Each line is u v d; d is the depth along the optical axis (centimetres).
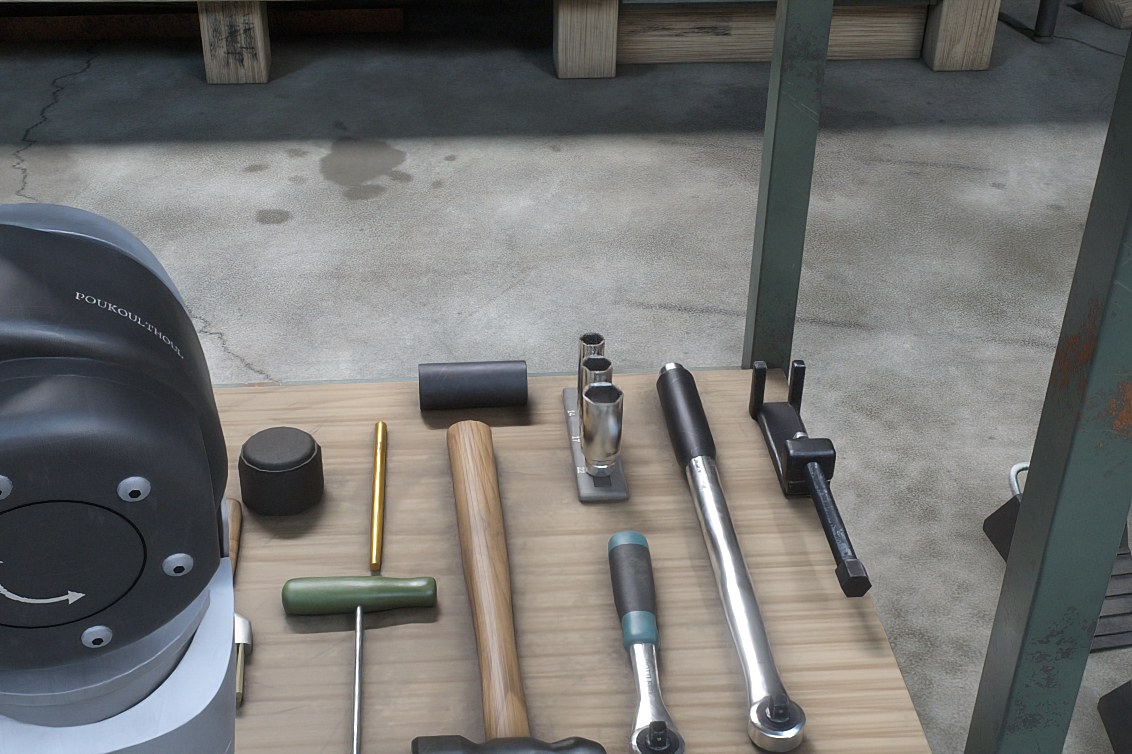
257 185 199.2
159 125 214.1
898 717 89.0
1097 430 59.9
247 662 91.7
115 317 37.1
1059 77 235.6
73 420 34.5
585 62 229.9
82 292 37.1
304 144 210.0
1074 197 201.2
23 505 35.1
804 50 105.7
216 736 46.5
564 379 118.1
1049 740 69.6
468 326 171.0
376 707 88.8
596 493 105.0
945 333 171.9
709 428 109.2
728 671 91.9
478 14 253.6
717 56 237.3
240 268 180.9
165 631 44.4
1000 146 214.0
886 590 135.2
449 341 168.3
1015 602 66.6
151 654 43.8
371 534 100.7
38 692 42.6
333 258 183.4
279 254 183.9
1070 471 60.9
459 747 82.3
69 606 37.8
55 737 44.2
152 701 45.1
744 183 202.7
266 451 102.7
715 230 191.5
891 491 147.3
